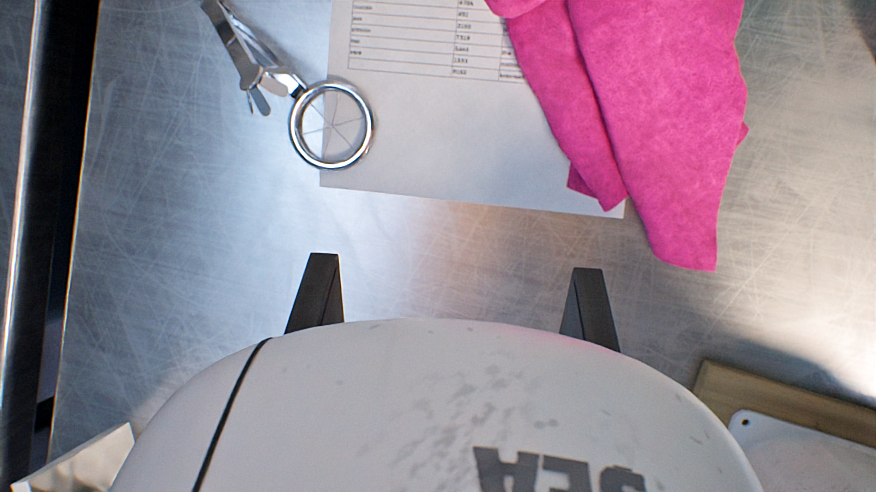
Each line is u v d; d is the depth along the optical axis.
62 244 0.732
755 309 0.421
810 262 0.413
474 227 0.437
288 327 0.084
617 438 0.057
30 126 0.443
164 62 0.451
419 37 0.427
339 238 0.450
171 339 0.475
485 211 0.435
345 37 0.433
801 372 0.422
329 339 0.065
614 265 0.429
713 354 0.427
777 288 0.417
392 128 0.436
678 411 0.064
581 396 0.060
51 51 0.447
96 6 0.713
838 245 0.410
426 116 0.432
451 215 0.438
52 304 0.735
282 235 0.455
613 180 0.410
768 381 0.413
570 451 0.054
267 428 0.056
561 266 0.433
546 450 0.054
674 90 0.398
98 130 0.463
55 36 0.447
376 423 0.055
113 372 0.484
